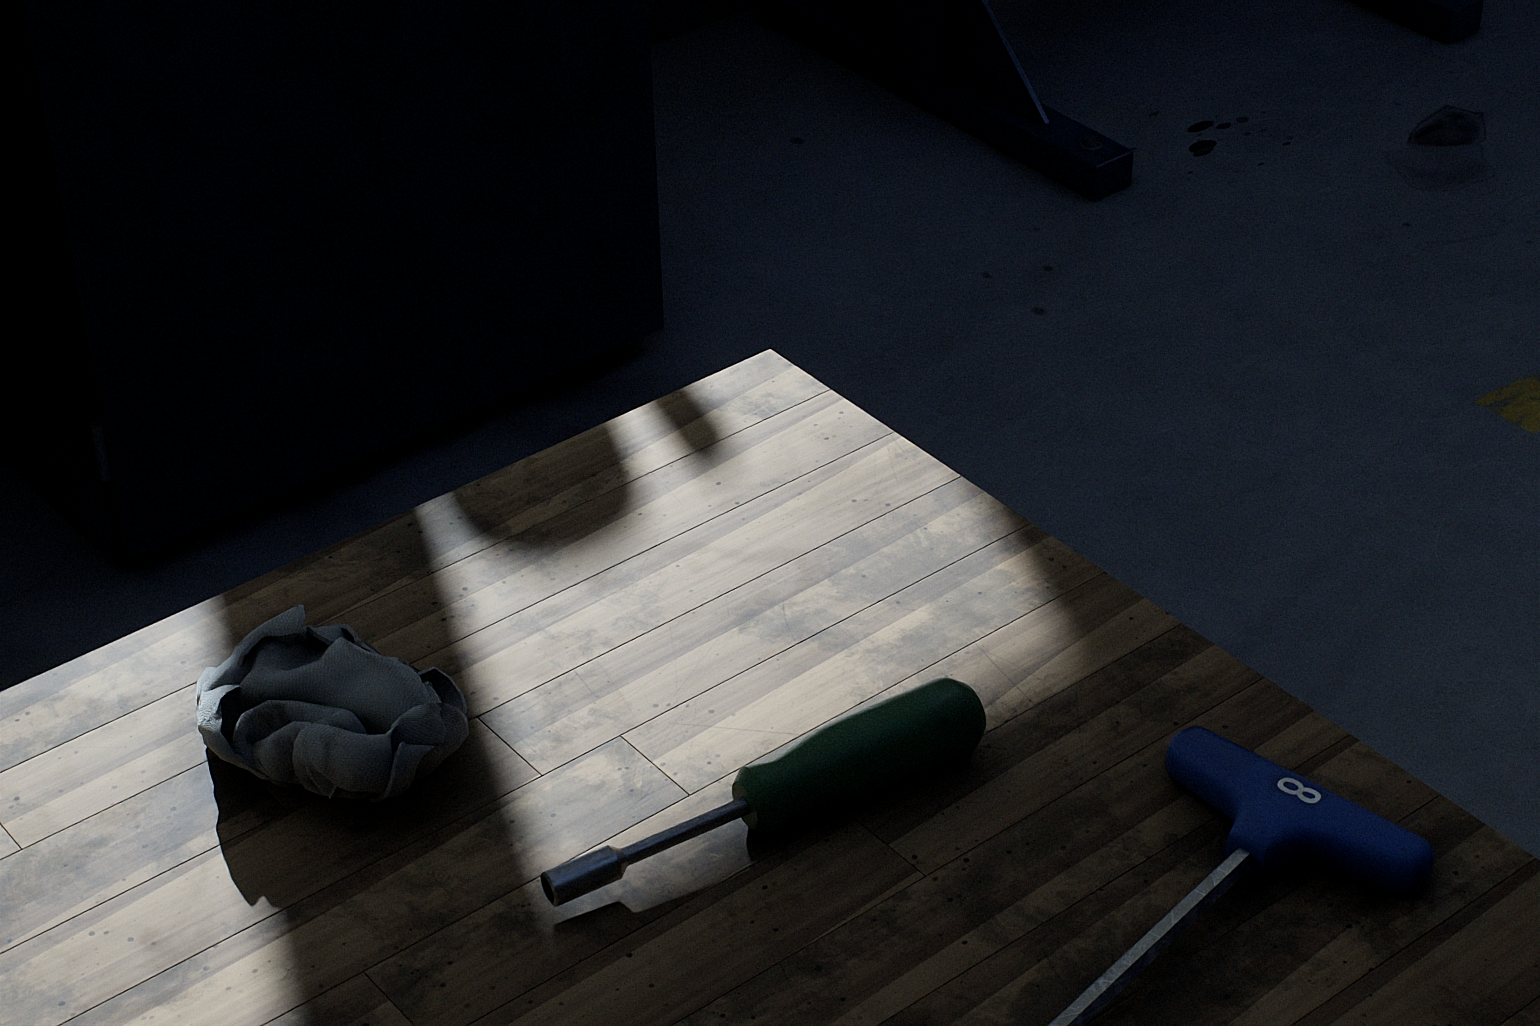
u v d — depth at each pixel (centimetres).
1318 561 255.4
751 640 110.1
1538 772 231.3
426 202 256.7
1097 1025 93.0
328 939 96.9
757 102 330.4
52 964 96.2
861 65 334.6
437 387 268.2
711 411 123.3
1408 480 265.5
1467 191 310.2
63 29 224.5
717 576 113.5
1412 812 101.3
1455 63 335.4
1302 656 244.3
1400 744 234.5
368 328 259.3
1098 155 309.2
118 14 227.1
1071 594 112.1
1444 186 311.2
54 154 229.3
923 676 108.1
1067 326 288.9
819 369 283.1
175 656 109.9
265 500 266.2
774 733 105.5
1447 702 238.9
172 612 252.2
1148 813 101.5
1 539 261.8
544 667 108.9
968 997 94.2
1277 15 346.8
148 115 233.3
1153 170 315.3
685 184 314.6
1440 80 331.9
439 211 258.2
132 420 246.9
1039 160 314.5
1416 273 296.2
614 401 279.0
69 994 95.0
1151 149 319.3
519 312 270.4
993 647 109.4
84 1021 94.0
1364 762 103.5
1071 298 293.3
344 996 94.7
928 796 102.4
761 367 126.1
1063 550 114.5
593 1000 94.4
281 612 112.1
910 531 115.8
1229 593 251.8
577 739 105.4
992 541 115.1
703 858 99.9
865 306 292.8
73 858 100.5
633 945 96.4
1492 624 247.4
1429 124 323.0
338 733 100.6
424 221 257.6
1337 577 253.4
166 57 231.8
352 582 113.6
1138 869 99.1
